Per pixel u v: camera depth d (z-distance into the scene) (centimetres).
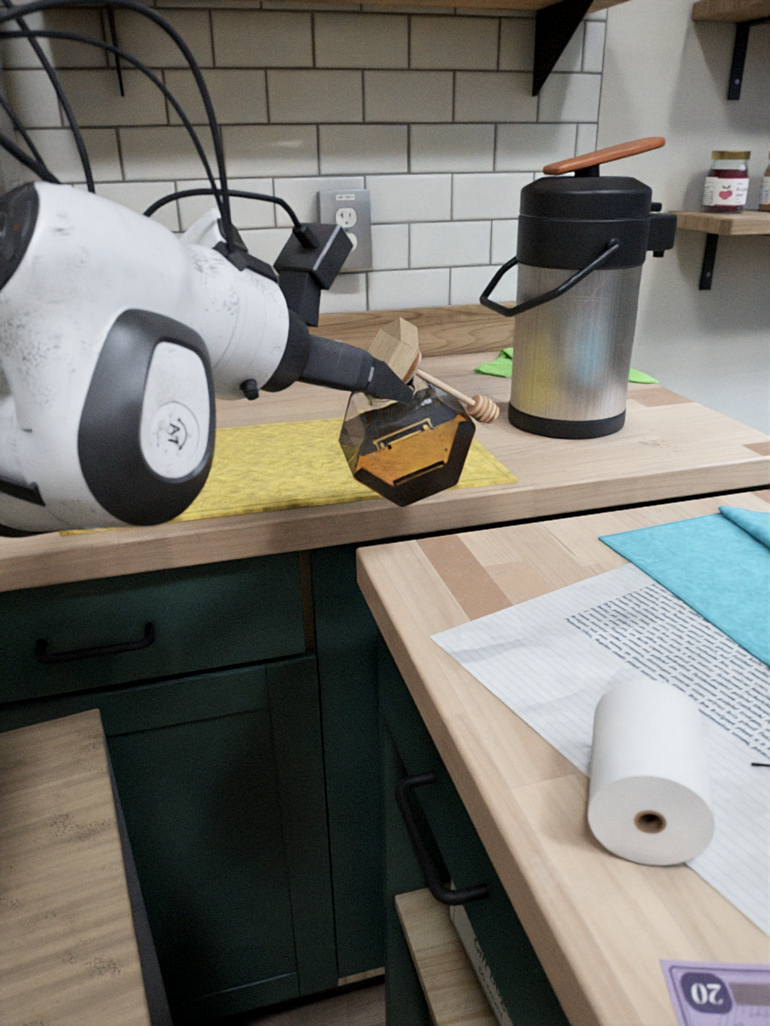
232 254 45.8
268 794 96.1
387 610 63.1
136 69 110.6
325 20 114.4
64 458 37.2
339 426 103.7
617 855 40.4
